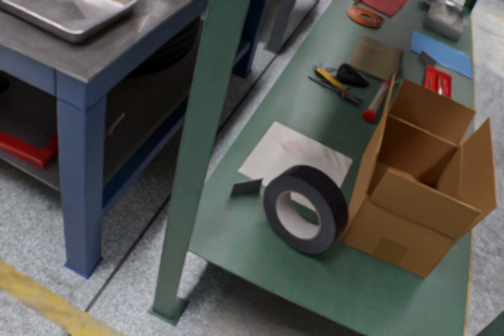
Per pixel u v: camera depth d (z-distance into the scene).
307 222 0.772
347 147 0.975
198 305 0.901
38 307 0.815
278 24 1.535
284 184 0.716
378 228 0.749
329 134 0.991
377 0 1.575
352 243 0.788
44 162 0.858
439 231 0.707
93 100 0.623
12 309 0.799
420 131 0.889
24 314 0.799
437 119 0.872
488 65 1.991
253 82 1.453
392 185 0.677
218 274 0.960
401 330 0.697
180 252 0.723
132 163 0.936
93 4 0.699
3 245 0.883
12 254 0.875
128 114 1.026
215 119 0.549
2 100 0.968
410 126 0.890
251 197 0.821
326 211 0.683
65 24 0.646
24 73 0.620
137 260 0.938
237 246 0.743
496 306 1.052
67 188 0.734
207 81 0.522
